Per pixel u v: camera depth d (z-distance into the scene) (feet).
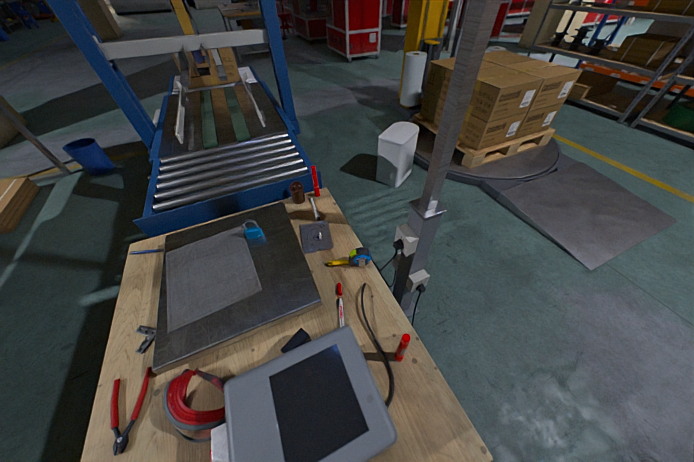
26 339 4.223
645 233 5.587
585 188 6.484
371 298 2.322
